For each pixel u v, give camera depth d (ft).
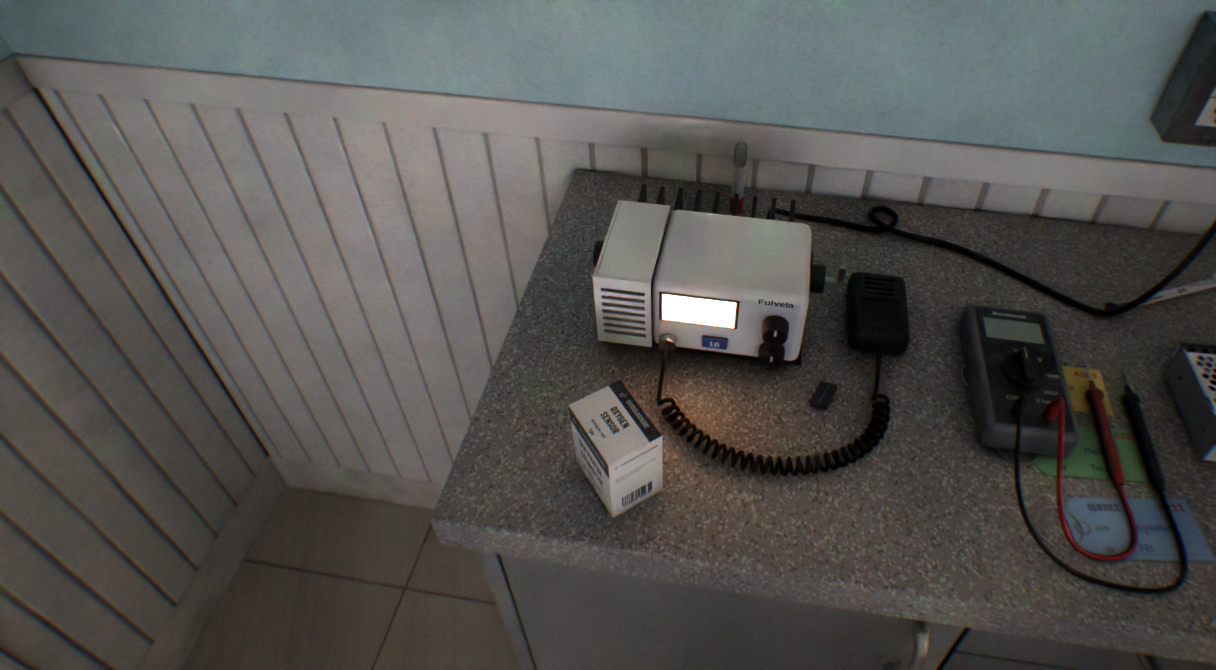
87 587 3.649
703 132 2.738
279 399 4.485
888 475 1.996
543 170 3.006
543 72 2.698
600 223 2.718
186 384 4.174
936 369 2.256
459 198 3.169
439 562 4.824
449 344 3.866
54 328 3.326
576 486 1.961
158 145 3.232
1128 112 2.464
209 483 4.442
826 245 2.649
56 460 3.405
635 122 2.754
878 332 2.243
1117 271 2.571
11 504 3.204
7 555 3.206
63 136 3.276
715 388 2.196
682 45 2.546
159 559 4.102
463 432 4.407
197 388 4.266
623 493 1.850
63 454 3.438
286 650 4.418
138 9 2.777
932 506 1.932
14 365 3.159
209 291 3.878
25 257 3.155
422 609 4.606
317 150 3.110
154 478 4.008
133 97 3.072
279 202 3.359
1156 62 2.340
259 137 3.111
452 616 4.580
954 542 1.862
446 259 3.432
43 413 3.316
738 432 2.088
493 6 2.554
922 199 2.824
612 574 2.237
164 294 3.951
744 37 2.494
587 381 2.208
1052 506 1.928
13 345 3.145
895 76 2.505
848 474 1.997
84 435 3.542
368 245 3.450
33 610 3.361
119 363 3.701
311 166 3.175
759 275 2.062
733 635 2.407
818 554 1.836
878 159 2.703
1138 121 2.479
